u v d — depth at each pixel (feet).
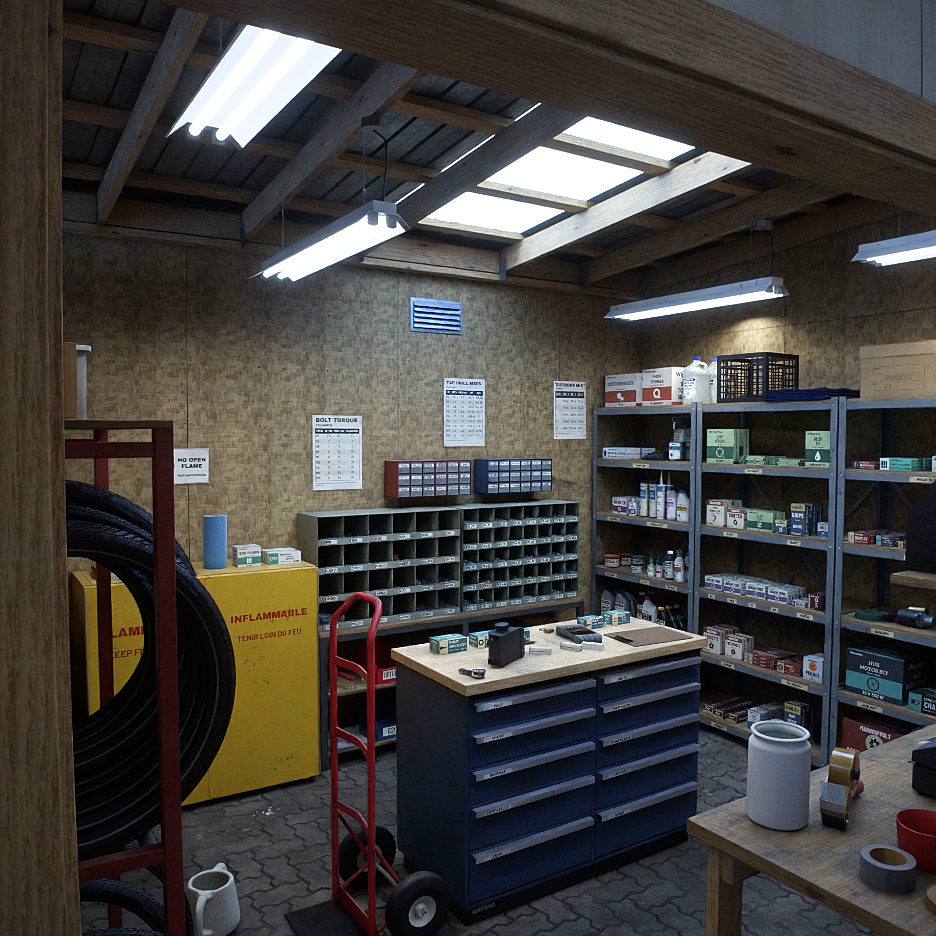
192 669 5.919
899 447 13.852
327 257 11.321
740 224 14.124
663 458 16.974
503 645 9.904
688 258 17.536
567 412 17.998
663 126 2.527
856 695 13.074
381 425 15.569
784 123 2.486
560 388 17.875
